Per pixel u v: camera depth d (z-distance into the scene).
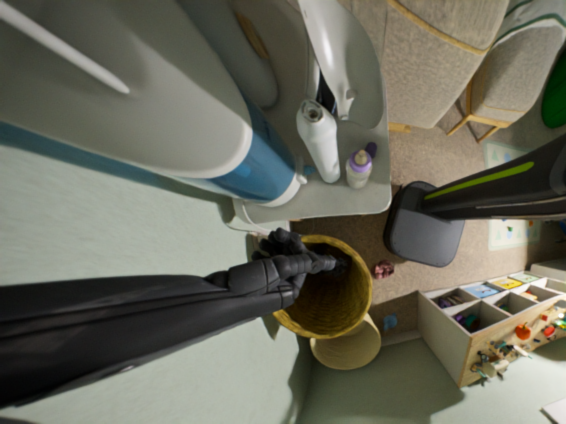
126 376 0.221
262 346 0.441
